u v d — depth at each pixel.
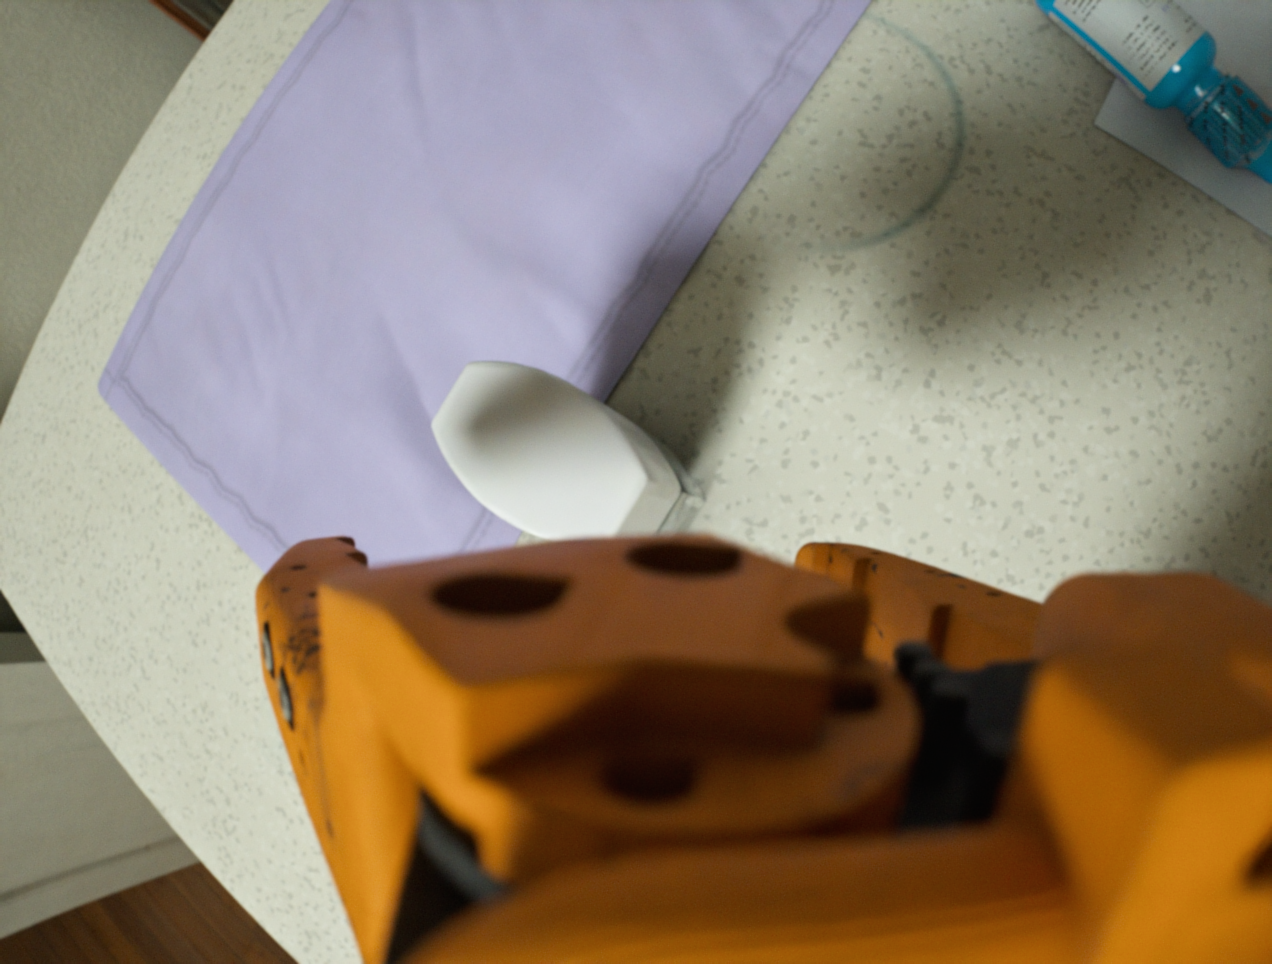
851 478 0.177
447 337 0.206
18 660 0.405
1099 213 0.167
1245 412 0.153
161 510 0.230
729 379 0.187
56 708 0.457
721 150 0.192
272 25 0.244
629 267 0.195
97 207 0.448
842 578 0.101
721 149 0.192
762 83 0.191
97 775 0.541
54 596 0.243
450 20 0.220
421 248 0.212
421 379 0.207
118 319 0.246
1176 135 0.162
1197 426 0.156
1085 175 0.168
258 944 1.213
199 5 0.347
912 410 0.175
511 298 0.203
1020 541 0.166
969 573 0.168
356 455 0.210
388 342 0.211
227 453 0.223
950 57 0.180
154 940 1.283
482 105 0.212
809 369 0.182
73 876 0.585
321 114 0.229
